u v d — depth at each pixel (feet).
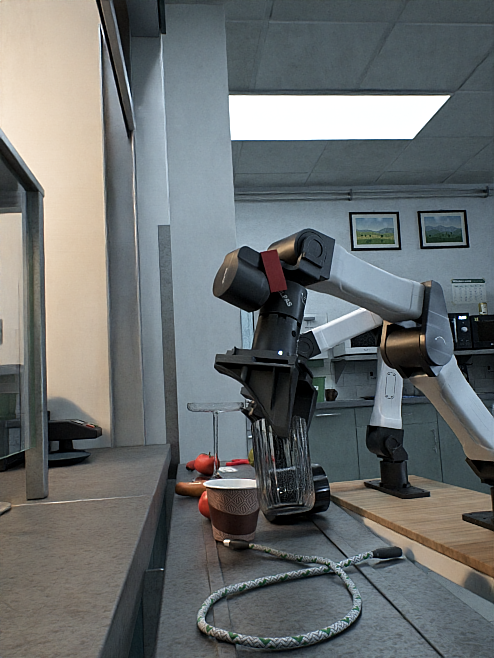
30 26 5.181
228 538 2.255
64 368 4.891
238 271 2.199
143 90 5.228
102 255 5.028
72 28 5.220
